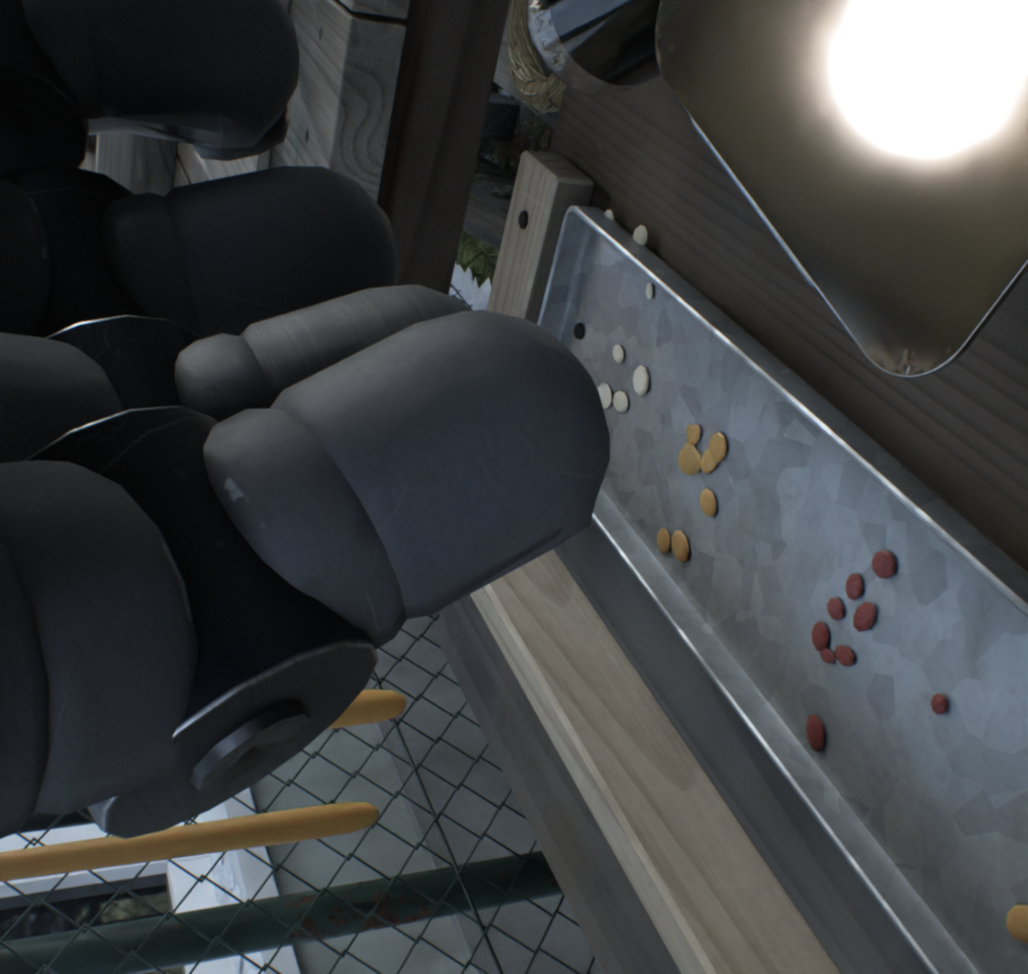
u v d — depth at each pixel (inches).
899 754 15.10
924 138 10.07
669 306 19.79
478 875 35.88
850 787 15.97
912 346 10.28
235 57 3.18
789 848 17.44
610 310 21.60
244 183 3.10
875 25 10.55
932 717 14.55
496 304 24.36
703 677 19.41
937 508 14.05
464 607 28.79
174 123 3.25
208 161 35.12
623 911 22.03
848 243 10.98
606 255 21.68
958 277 9.78
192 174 40.29
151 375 2.48
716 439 18.50
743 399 17.97
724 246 18.55
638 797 15.88
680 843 15.32
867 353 10.79
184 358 2.55
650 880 14.82
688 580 19.48
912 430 14.94
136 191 43.44
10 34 2.97
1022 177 9.14
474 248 78.20
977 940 13.95
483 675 27.83
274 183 3.10
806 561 16.71
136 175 43.07
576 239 22.23
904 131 10.28
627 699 17.62
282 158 28.72
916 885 14.83
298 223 3.04
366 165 25.35
